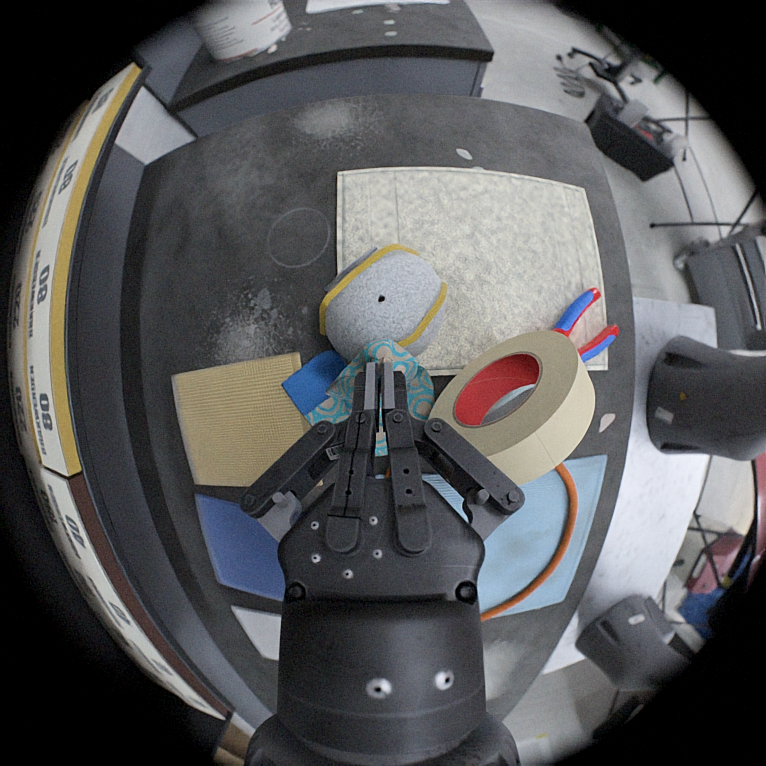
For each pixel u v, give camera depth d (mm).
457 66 273
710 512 1178
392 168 251
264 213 265
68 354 123
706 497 1167
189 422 289
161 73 184
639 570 383
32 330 104
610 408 270
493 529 99
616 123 715
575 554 287
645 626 295
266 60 234
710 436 224
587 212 243
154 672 152
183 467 301
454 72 289
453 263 260
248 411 284
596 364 262
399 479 106
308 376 276
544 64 911
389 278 219
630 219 1032
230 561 307
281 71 260
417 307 225
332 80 309
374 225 259
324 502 105
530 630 310
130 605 131
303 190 261
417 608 60
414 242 259
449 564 86
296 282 272
